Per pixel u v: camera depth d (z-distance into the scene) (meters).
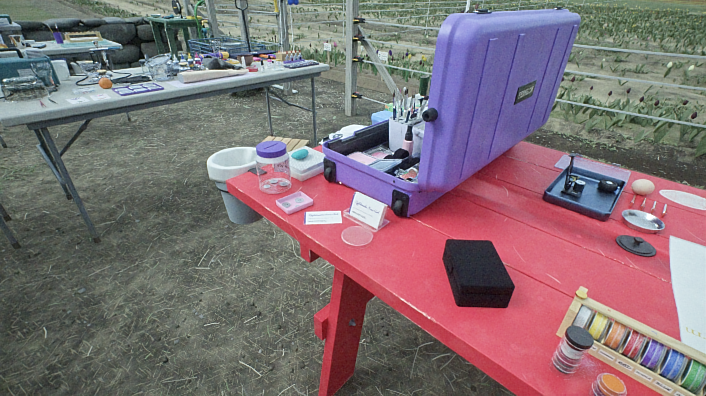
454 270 0.597
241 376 1.220
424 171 0.696
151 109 3.868
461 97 0.599
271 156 0.836
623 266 0.679
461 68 0.574
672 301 0.603
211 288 1.575
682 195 0.931
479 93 0.631
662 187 0.969
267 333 1.375
